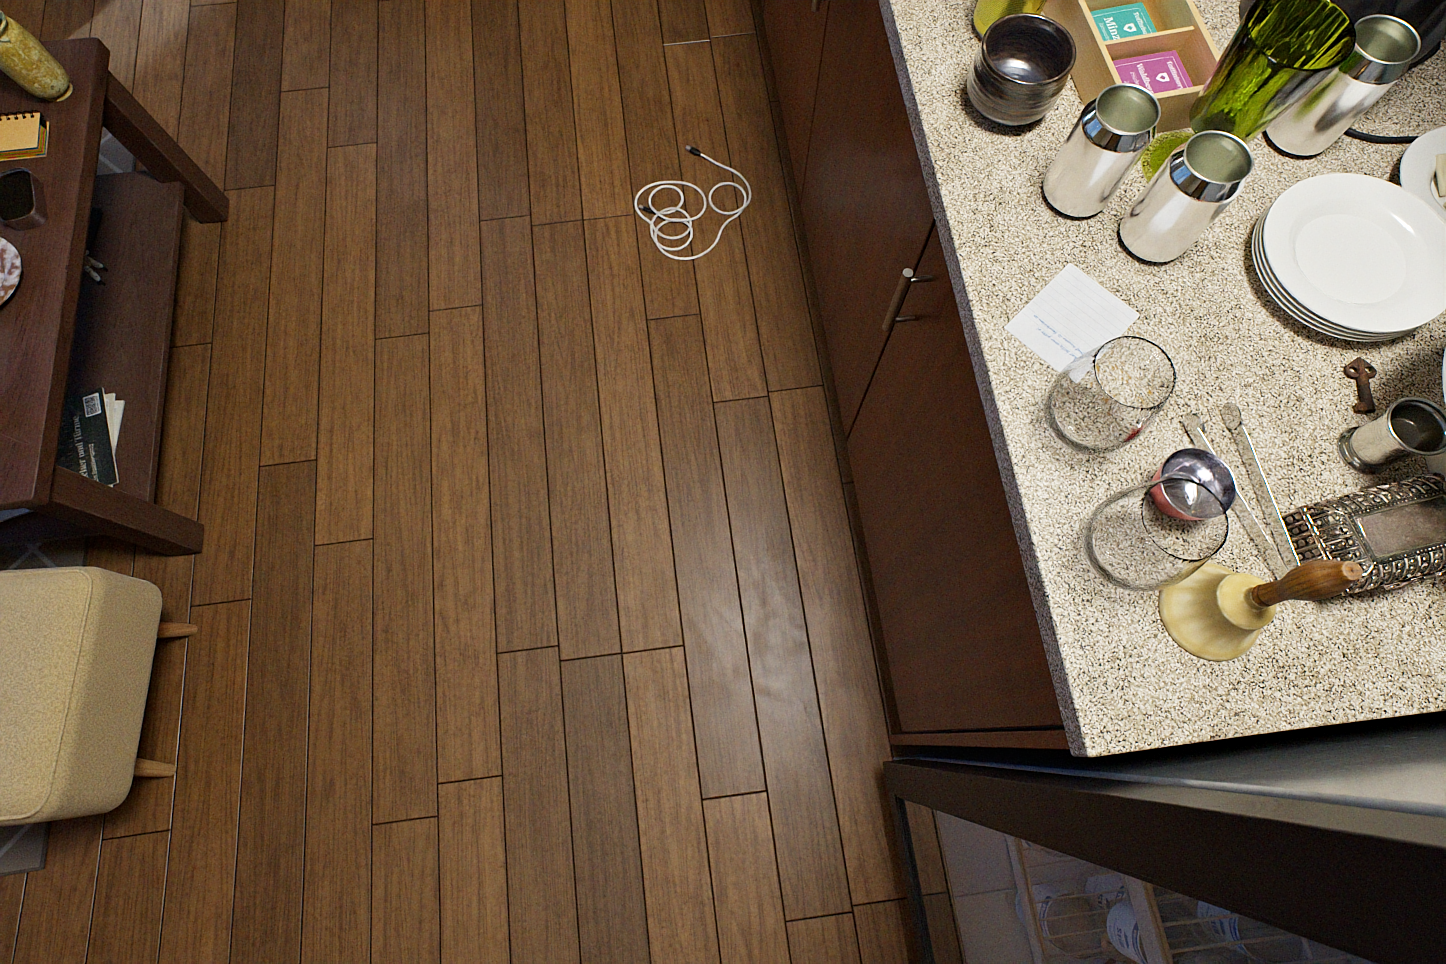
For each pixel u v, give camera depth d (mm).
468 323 1765
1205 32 786
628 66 1994
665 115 1945
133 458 1512
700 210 1856
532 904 1397
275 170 1901
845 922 1386
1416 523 626
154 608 1363
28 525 1471
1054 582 669
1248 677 643
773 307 1773
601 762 1472
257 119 1948
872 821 1437
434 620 1558
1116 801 546
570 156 1907
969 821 911
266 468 1659
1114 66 774
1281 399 721
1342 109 740
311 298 1788
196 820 1444
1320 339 740
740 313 1769
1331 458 702
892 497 1242
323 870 1416
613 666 1528
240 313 1777
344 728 1493
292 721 1498
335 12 2056
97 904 1402
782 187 1875
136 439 1525
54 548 1601
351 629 1552
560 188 1878
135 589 1324
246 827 1440
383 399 1708
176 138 1931
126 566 1595
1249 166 667
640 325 1761
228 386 1720
